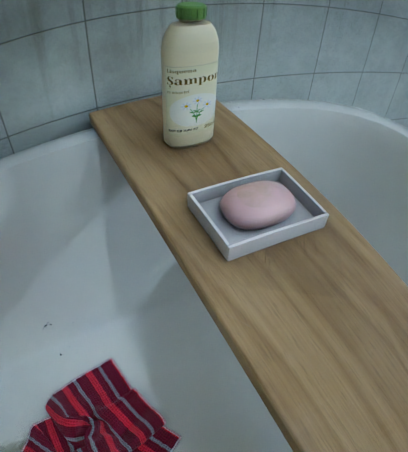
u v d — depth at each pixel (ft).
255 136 1.558
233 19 1.574
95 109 1.714
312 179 2.295
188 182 1.363
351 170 2.174
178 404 2.431
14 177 1.574
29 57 1.309
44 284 2.195
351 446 0.891
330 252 1.213
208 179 1.377
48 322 2.430
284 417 0.929
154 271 2.570
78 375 2.492
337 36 1.880
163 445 2.282
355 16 1.771
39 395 2.404
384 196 2.147
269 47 1.809
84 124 1.757
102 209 1.992
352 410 0.940
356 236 1.262
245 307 1.087
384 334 1.061
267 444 2.312
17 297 2.156
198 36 1.068
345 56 2.046
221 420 2.387
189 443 2.304
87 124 1.766
